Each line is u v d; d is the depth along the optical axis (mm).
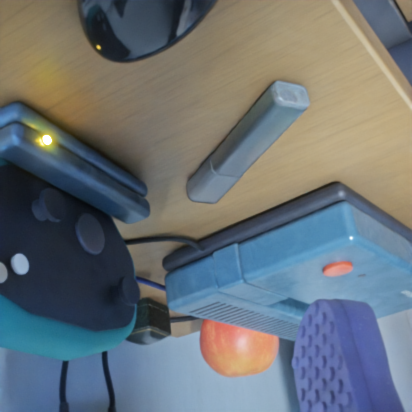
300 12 300
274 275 467
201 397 837
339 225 437
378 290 533
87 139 371
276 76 341
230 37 309
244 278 474
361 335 132
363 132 404
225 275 484
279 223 471
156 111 355
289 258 454
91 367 685
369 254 454
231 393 902
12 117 320
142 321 620
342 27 313
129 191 391
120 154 390
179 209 468
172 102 350
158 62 319
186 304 504
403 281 520
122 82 329
